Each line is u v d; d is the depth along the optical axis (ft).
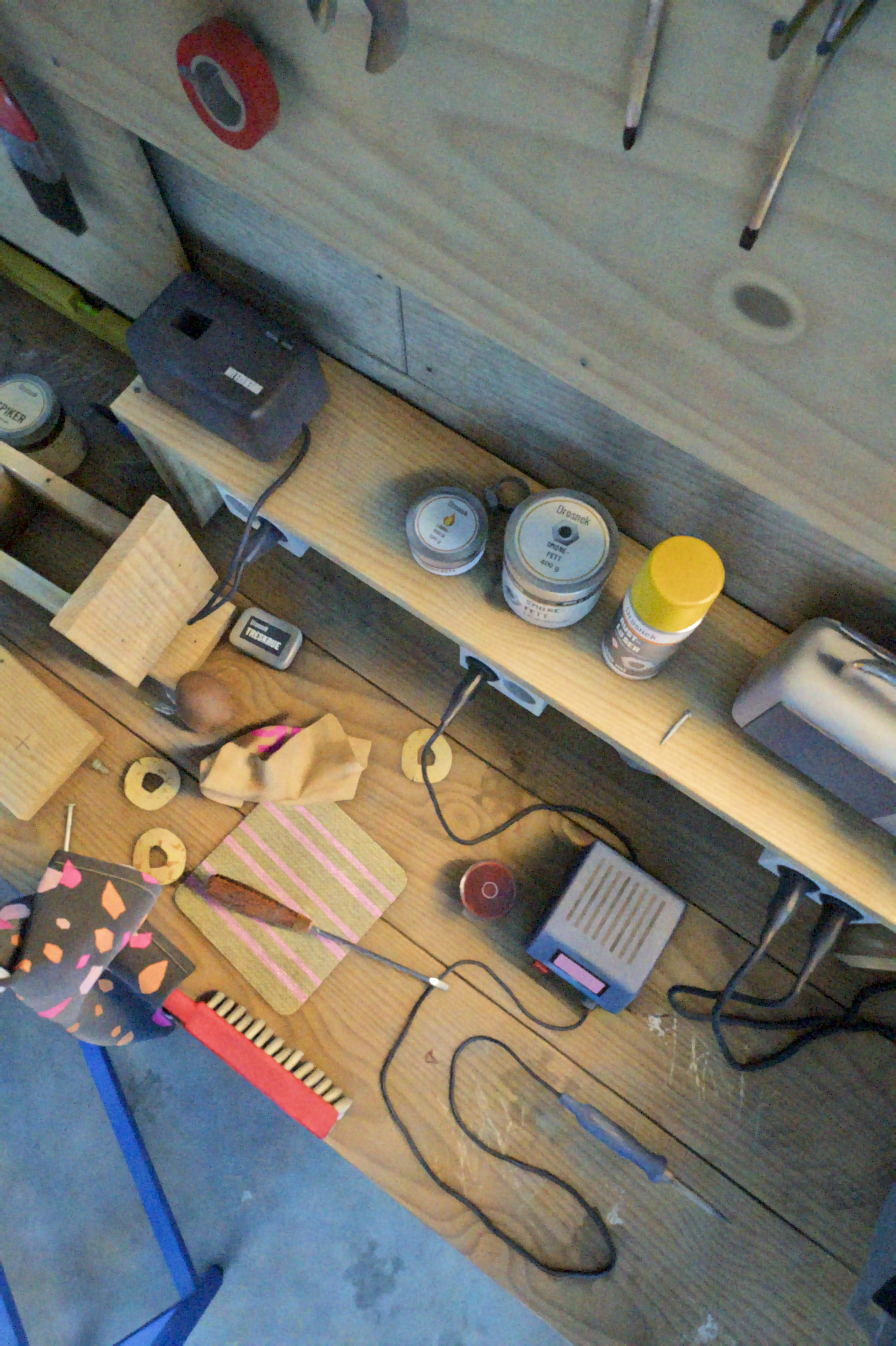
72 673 3.145
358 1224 5.143
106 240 2.727
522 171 1.449
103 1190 5.205
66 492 2.882
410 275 1.889
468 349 2.169
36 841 2.956
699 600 1.795
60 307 3.588
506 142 1.418
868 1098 2.695
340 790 2.943
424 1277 5.057
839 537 1.740
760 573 2.206
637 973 2.543
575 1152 2.652
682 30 1.094
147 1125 5.314
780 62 1.054
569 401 2.089
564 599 2.123
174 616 3.036
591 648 2.337
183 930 2.862
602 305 1.600
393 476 2.506
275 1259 5.089
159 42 1.749
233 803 2.949
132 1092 5.372
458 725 3.078
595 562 2.115
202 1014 2.580
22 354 3.584
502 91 1.339
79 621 2.526
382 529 2.452
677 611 1.821
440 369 2.331
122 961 2.600
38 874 2.921
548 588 2.092
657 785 3.007
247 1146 5.276
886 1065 2.725
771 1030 2.758
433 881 2.908
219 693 2.950
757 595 2.304
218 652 3.168
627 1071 2.723
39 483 2.893
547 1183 2.626
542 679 2.310
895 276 1.196
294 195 1.905
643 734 2.262
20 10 1.956
